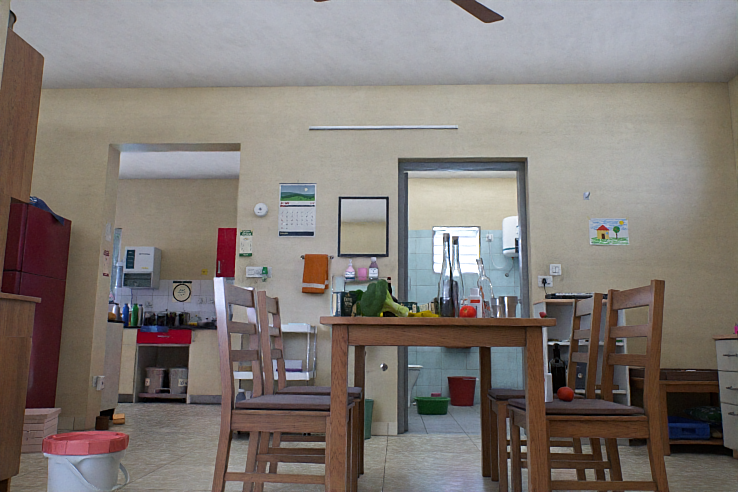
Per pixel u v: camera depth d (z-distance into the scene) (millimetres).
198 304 7868
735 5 3926
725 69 4819
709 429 4054
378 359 4807
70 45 4547
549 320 2115
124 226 8091
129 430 4844
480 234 7849
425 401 6233
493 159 5091
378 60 4731
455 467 3484
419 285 7775
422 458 3757
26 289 4432
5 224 2722
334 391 2148
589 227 4900
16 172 2800
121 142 5207
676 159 4958
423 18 4121
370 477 3192
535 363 2132
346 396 2145
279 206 5045
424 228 7898
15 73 2791
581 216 4918
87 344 4935
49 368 4728
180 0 3938
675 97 5044
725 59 4654
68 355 4927
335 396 2145
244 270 4975
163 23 4221
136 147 5304
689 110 5020
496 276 7748
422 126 5078
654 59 4666
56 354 4824
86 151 5208
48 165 5203
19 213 4388
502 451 2774
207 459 3646
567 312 4777
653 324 2266
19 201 2854
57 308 4837
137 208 8123
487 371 3316
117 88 5290
